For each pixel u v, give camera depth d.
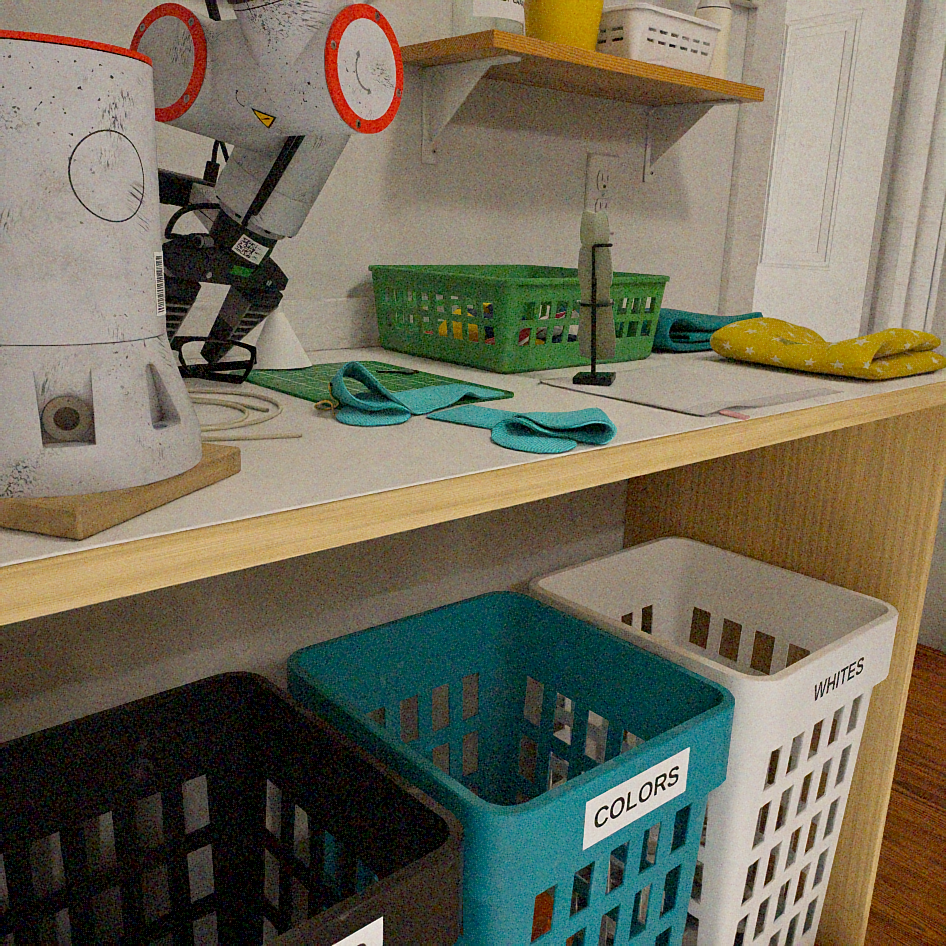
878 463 1.235
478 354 0.987
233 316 0.877
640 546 1.424
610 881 1.363
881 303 2.267
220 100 0.641
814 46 2.277
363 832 0.849
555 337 1.032
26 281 0.438
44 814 0.870
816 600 1.307
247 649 1.138
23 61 0.415
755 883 1.152
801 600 1.324
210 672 1.110
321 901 0.918
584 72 1.111
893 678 1.264
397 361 1.035
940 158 2.117
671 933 1.026
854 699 1.279
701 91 1.229
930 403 1.032
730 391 0.900
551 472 0.638
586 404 0.823
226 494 0.521
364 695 1.106
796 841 1.421
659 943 1.087
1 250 0.433
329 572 1.195
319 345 1.095
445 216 1.192
